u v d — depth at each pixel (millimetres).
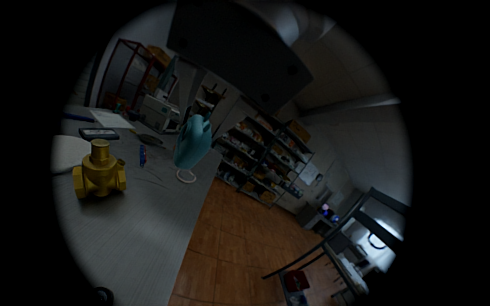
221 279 667
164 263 103
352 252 1906
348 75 640
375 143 997
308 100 1651
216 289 569
